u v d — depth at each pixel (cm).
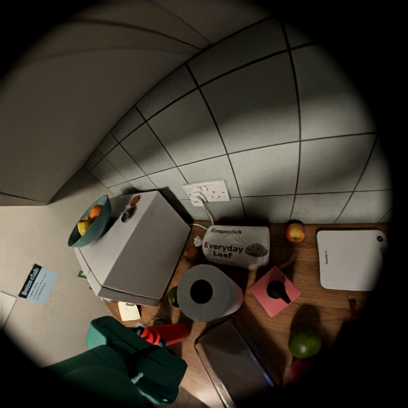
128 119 28.7
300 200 25.8
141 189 56.8
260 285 20.3
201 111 21.2
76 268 57.0
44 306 38.7
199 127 24.1
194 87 18.0
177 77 17.4
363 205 15.4
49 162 13.9
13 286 29.9
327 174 17.5
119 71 8.0
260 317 22.7
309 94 10.7
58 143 11.8
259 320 22.4
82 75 5.4
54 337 36.6
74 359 6.9
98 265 30.7
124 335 16.3
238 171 28.8
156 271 38.7
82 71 5.0
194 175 36.3
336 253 19.3
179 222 49.2
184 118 23.7
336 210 21.3
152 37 5.6
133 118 28.0
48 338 33.9
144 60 8.5
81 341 47.1
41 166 12.2
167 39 6.7
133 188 59.4
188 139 27.5
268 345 17.0
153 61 9.7
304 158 18.4
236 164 27.5
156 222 40.0
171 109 23.0
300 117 14.0
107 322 18.2
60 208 54.0
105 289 25.4
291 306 20.3
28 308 32.2
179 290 20.1
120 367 8.7
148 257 36.7
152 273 37.3
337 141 12.5
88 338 13.6
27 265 37.5
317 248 24.5
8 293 27.1
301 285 21.9
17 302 29.1
